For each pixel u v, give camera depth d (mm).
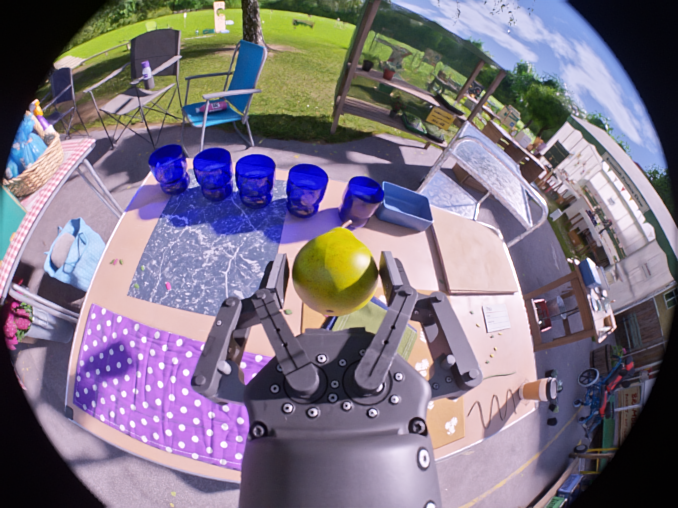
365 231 496
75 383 155
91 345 204
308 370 75
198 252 361
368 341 94
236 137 1563
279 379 79
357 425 64
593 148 2764
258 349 316
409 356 376
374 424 64
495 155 651
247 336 118
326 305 143
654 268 954
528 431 947
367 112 1779
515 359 438
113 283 274
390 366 84
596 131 2153
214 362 82
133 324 258
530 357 456
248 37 2991
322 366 85
